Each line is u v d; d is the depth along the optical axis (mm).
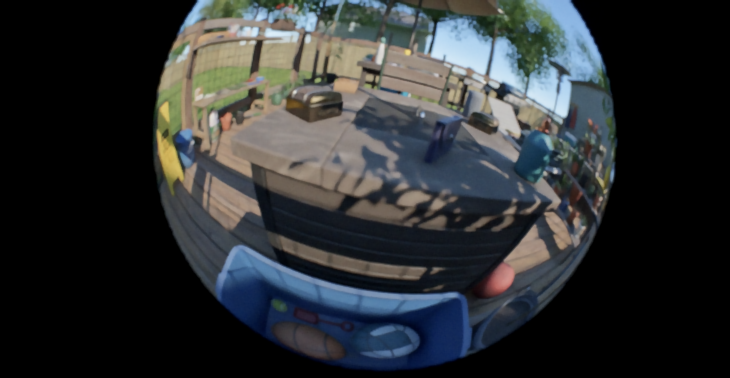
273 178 352
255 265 334
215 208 675
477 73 4578
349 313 393
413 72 1152
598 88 1499
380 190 304
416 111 714
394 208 358
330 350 159
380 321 420
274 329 157
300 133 380
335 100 495
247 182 995
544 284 434
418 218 366
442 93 1210
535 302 169
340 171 297
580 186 878
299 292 358
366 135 444
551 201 314
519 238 400
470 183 341
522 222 376
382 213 364
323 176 301
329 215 376
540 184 390
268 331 160
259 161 300
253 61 1838
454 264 436
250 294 265
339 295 332
